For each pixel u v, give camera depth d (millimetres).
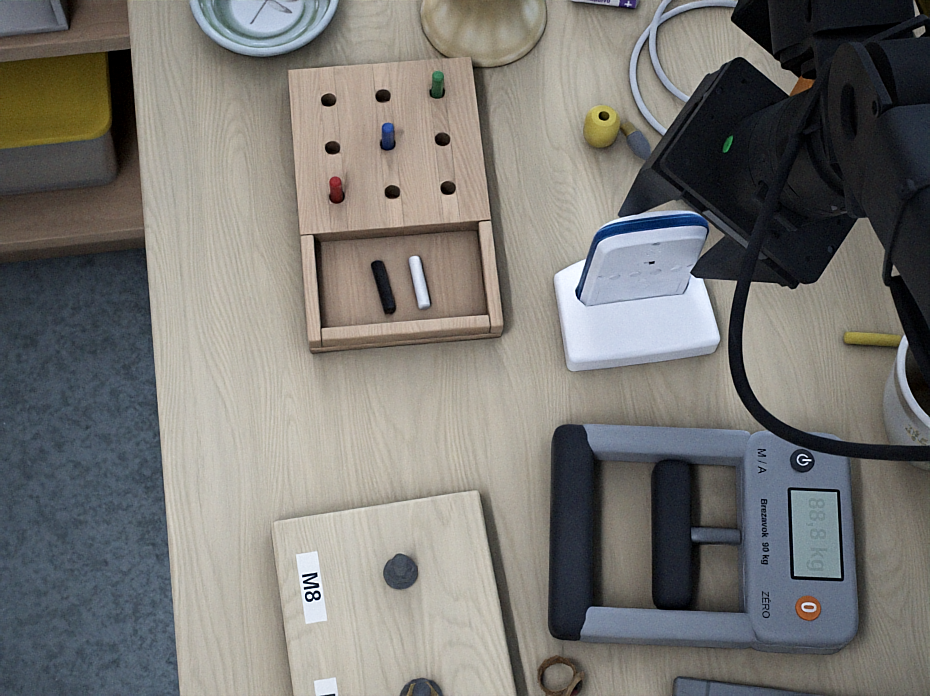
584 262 1027
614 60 1093
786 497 955
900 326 1027
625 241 926
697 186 842
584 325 1003
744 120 843
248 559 962
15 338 1804
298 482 980
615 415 1001
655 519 956
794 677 944
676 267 969
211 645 943
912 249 627
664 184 867
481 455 989
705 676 944
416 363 1010
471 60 1066
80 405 1778
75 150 1699
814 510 951
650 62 1093
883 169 651
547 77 1087
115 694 1665
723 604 959
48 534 1724
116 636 1687
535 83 1085
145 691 1667
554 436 972
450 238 1033
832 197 770
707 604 959
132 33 1092
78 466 1752
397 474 984
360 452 988
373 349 1013
